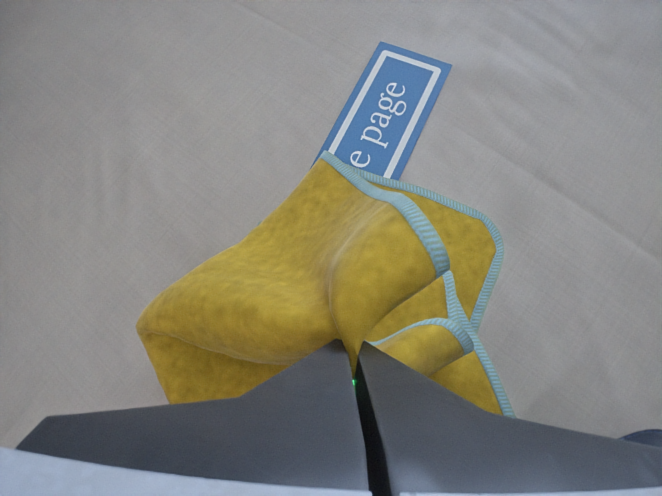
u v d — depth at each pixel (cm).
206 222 18.1
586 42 19.2
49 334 17.3
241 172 18.7
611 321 15.6
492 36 19.7
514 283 16.3
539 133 18.0
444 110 18.7
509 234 16.9
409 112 18.7
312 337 9.8
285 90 19.7
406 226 9.0
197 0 21.9
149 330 13.6
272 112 19.4
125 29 21.9
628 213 16.7
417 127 18.4
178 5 22.0
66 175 19.5
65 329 17.3
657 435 13.1
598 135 17.8
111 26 22.1
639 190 16.9
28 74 21.7
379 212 10.4
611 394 14.8
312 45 20.3
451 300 14.9
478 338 15.4
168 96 20.2
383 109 18.8
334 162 16.1
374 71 19.4
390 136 18.4
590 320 15.7
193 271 14.0
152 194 18.7
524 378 15.3
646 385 14.8
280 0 21.4
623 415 14.6
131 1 22.5
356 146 18.4
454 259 16.5
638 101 18.1
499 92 18.7
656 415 14.4
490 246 16.7
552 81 18.7
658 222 16.5
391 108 18.8
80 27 22.3
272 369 15.0
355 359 8.3
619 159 17.4
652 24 19.3
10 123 20.8
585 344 15.4
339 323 8.4
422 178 17.9
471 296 16.2
